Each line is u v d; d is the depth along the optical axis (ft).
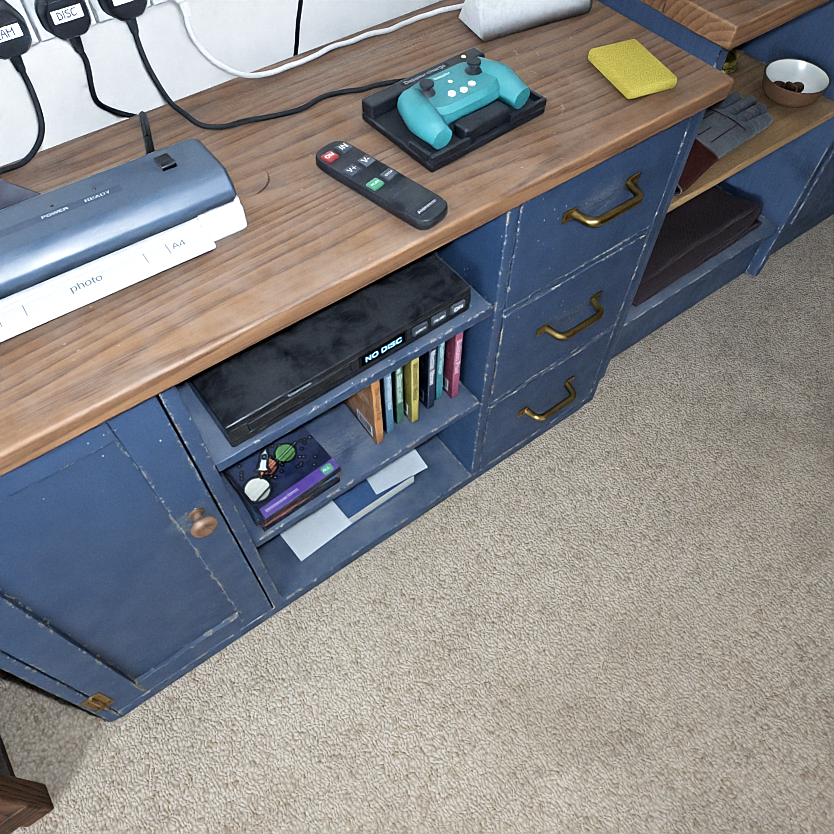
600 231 3.170
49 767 3.720
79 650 2.937
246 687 3.945
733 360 5.241
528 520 4.514
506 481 4.673
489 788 3.662
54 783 3.678
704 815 3.592
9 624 2.509
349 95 2.753
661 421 4.938
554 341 3.716
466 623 4.144
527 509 4.558
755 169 5.209
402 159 2.529
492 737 3.798
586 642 4.081
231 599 3.499
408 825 3.569
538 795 3.644
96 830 3.559
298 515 3.339
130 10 2.356
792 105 4.356
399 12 3.227
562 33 3.008
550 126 2.638
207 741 3.789
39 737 3.802
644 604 4.206
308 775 3.697
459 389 3.748
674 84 2.747
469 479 4.407
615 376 5.159
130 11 2.358
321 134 2.613
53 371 1.996
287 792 3.653
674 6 3.092
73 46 2.358
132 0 2.337
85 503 2.341
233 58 2.896
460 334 3.285
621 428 4.906
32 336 2.068
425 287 2.923
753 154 4.197
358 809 3.609
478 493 4.623
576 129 2.627
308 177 2.474
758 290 5.638
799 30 4.459
